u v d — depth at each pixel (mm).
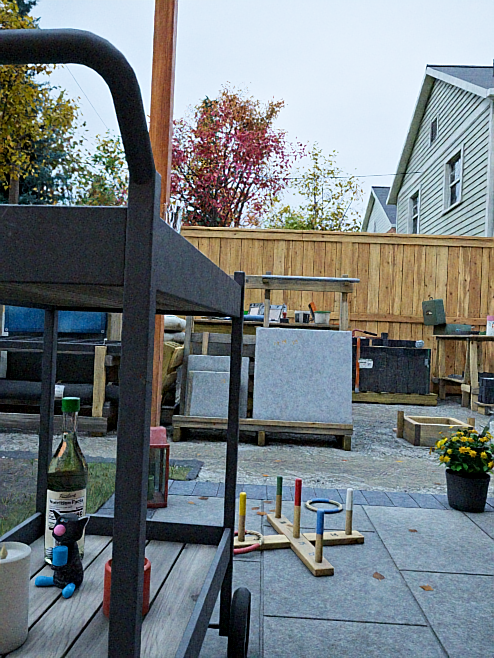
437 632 1225
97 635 742
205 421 3222
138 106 373
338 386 3278
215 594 882
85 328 3592
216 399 3283
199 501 2104
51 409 1118
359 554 1652
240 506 1658
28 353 3676
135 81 364
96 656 694
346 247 6716
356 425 4153
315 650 1134
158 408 2287
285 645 1148
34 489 2161
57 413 3660
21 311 3618
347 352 3322
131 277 414
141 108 377
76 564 875
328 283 3526
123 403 413
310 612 1291
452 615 1304
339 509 2046
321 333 3353
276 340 3351
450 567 1584
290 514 1995
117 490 413
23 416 3286
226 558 1010
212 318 3782
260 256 6775
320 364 3310
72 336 3669
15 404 3673
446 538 1818
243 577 1461
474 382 5370
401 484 2477
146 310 412
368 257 6723
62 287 595
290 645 1149
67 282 425
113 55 350
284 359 3324
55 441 3093
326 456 2996
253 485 2361
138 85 367
